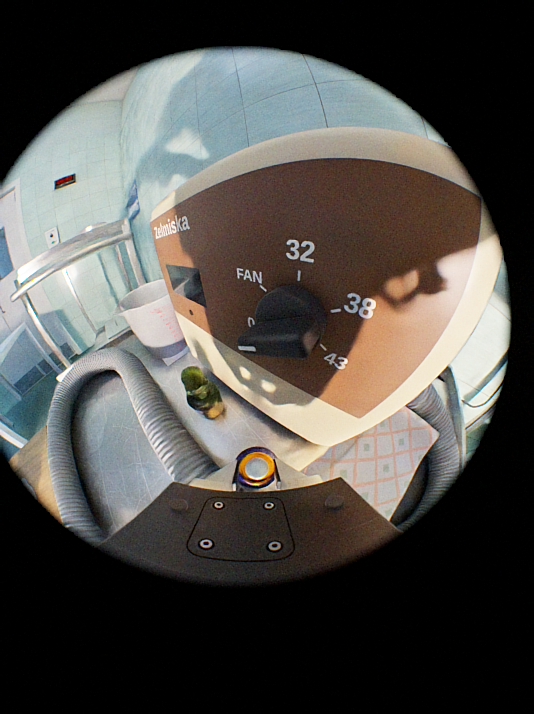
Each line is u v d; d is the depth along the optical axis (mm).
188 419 166
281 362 78
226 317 95
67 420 106
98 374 222
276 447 128
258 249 54
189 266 97
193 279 101
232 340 104
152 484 85
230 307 86
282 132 152
